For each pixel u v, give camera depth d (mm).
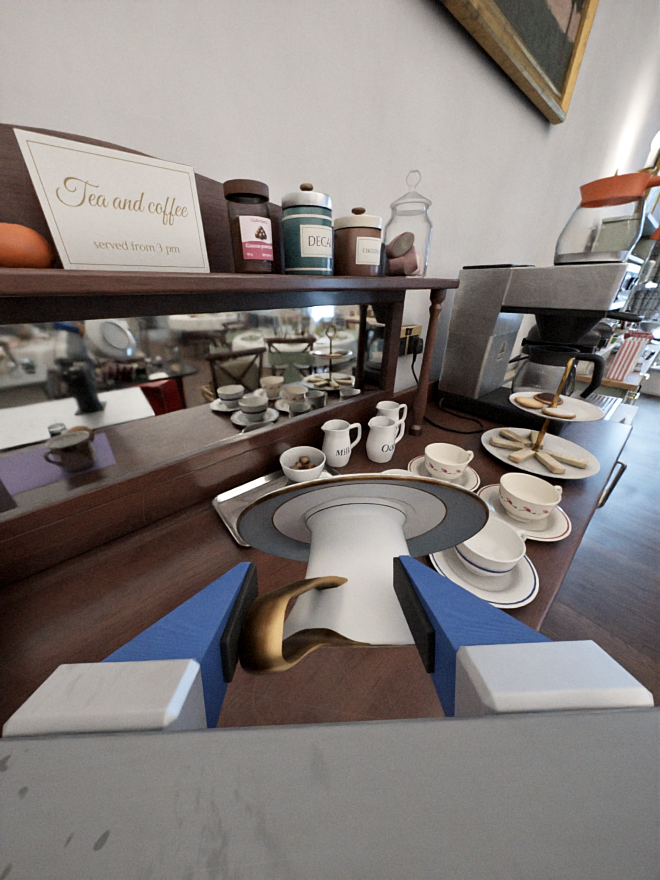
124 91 352
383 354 768
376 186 636
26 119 313
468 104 728
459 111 716
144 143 378
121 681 51
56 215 256
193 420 493
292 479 565
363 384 757
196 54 381
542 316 741
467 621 66
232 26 394
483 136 807
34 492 386
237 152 448
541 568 420
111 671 53
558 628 1205
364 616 93
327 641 83
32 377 346
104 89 341
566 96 951
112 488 437
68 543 428
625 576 1420
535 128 962
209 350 469
